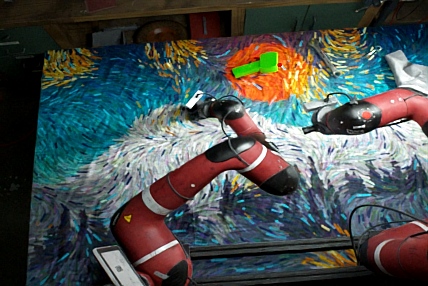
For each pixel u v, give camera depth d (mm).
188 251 1229
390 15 2110
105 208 1339
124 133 1450
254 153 796
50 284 1244
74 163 1410
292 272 1198
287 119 1450
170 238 917
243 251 1228
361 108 733
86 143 1439
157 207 875
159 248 878
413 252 644
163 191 859
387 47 1562
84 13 1668
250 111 1469
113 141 1439
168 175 873
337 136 1415
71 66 1578
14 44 1904
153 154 1413
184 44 1602
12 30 1775
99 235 1303
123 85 1534
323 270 1197
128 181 1375
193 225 1305
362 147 1395
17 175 2310
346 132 778
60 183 1381
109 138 1444
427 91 1473
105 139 1443
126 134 1449
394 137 1406
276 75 1527
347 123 748
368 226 1283
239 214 1314
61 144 1441
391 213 1297
